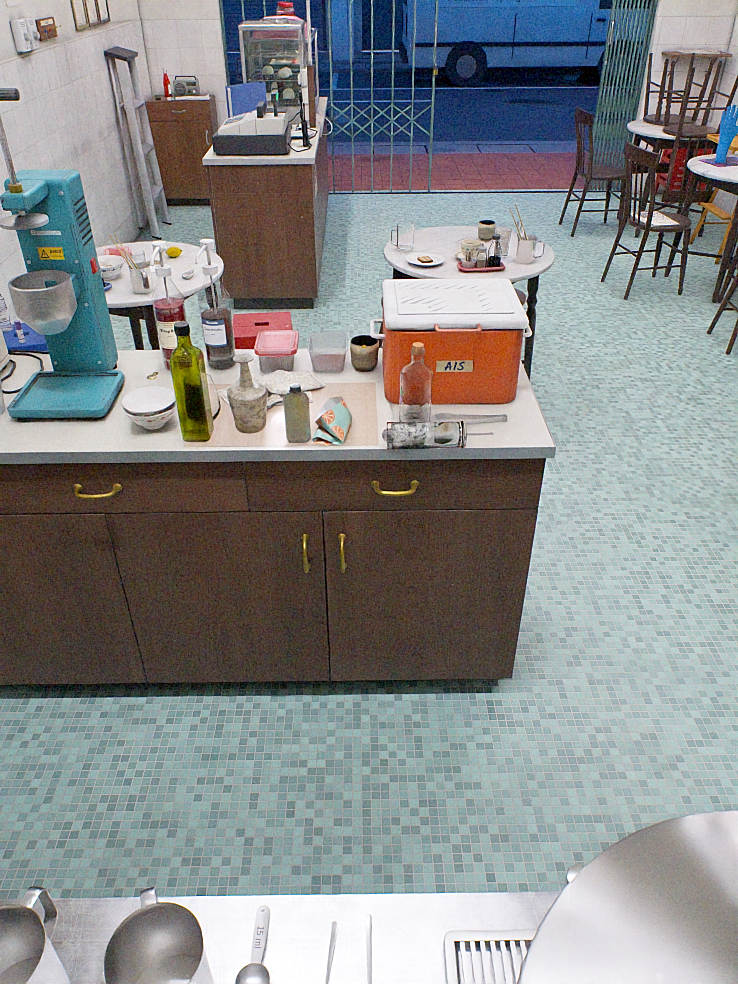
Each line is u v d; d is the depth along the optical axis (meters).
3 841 1.931
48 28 4.222
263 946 0.917
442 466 1.811
